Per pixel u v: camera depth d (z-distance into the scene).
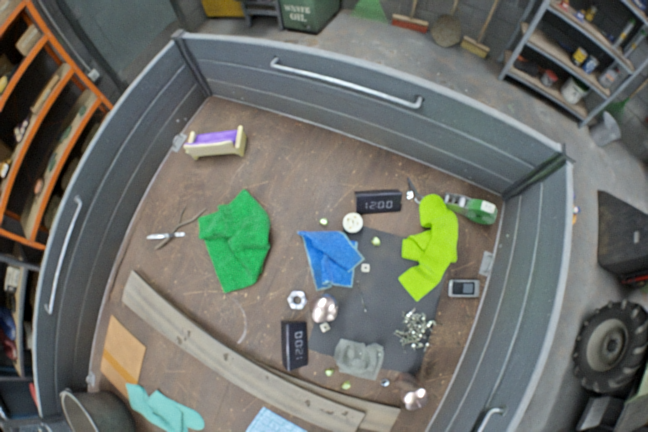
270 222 0.748
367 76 0.580
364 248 0.724
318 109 0.786
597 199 1.413
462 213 0.753
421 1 1.674
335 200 0.776
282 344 0.606
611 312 0.857
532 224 0.574
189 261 0.695
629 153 1.627
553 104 1.716
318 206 0.768
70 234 0.429
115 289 0.637
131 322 0.604
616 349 0.715
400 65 1.730
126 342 0.571
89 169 0.488
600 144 1.559
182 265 0.689
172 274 0.677
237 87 0.819
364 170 0.812
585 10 0.949
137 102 0.590
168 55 0.621
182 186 0.780
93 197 0.530
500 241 0.722
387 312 0.663
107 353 0.539
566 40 1.289
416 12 1.798
